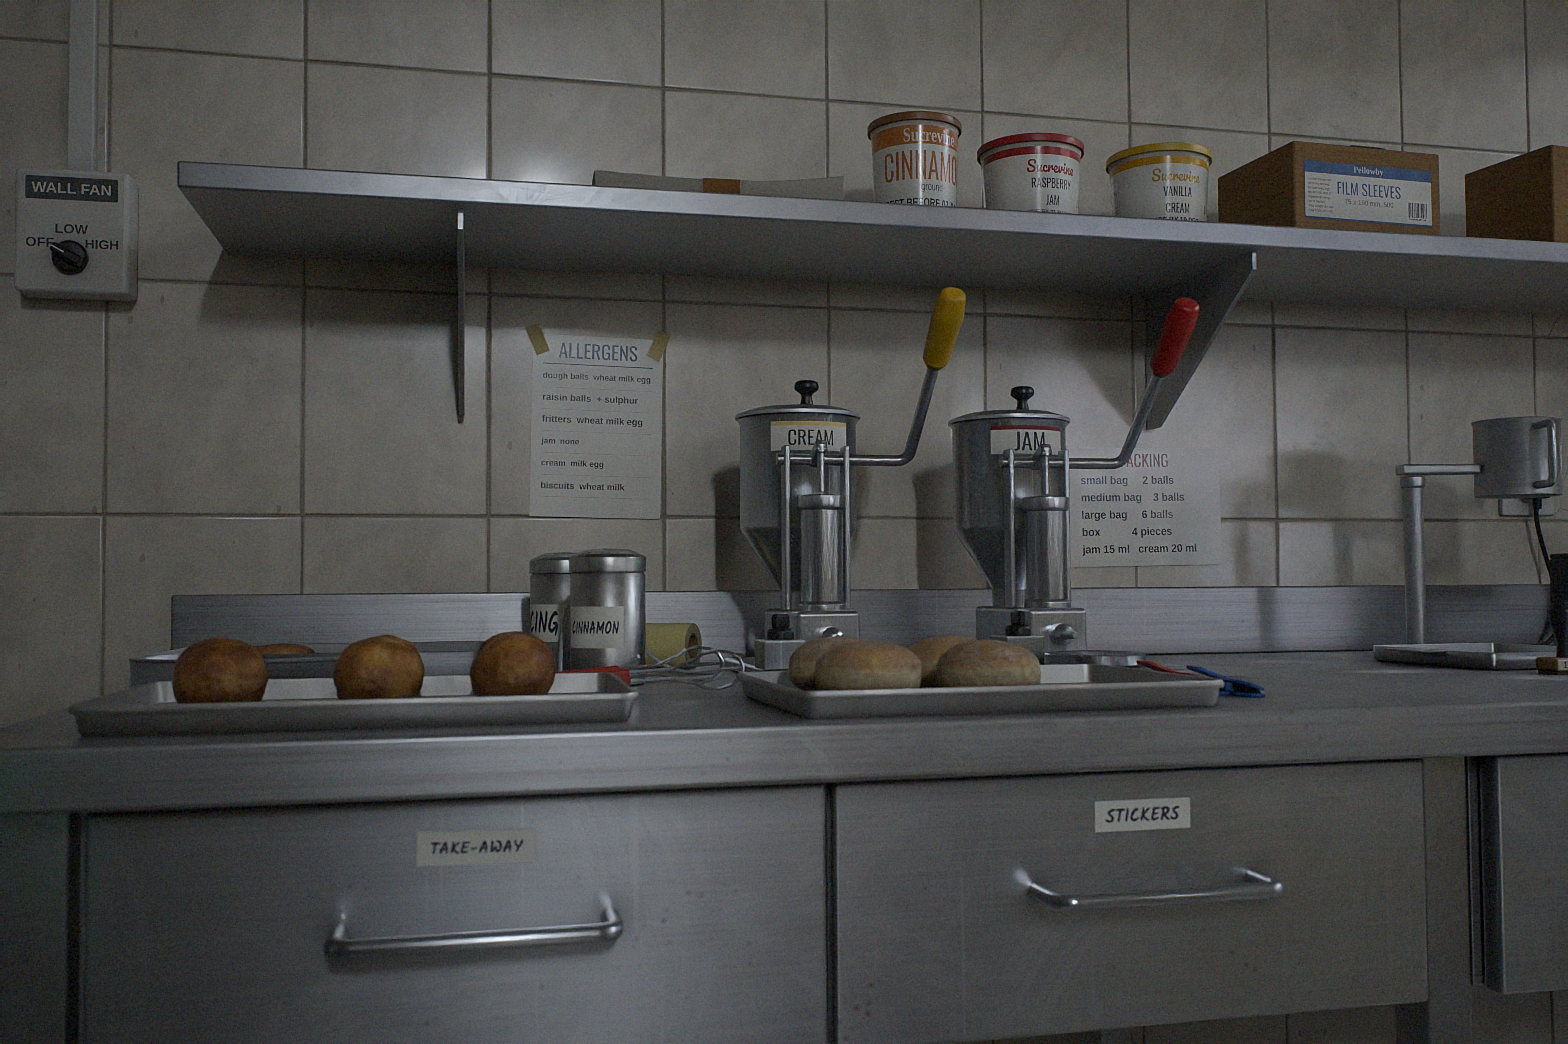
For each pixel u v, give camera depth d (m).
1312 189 1.550
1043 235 1.432
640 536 1.592
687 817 0.912
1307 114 1.814
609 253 1.498
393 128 1.546
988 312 1.701
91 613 1.456
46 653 1.444
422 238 1.428
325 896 0.859
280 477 1.504
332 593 1.504
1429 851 1.060
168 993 0.836
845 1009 0.932
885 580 1.658
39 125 1.462
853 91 1.672
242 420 1.498
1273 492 1.781
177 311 1.487
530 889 0.888
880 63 1.681
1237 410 1.774
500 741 0.865
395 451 1.533
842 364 1.655
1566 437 1.888
